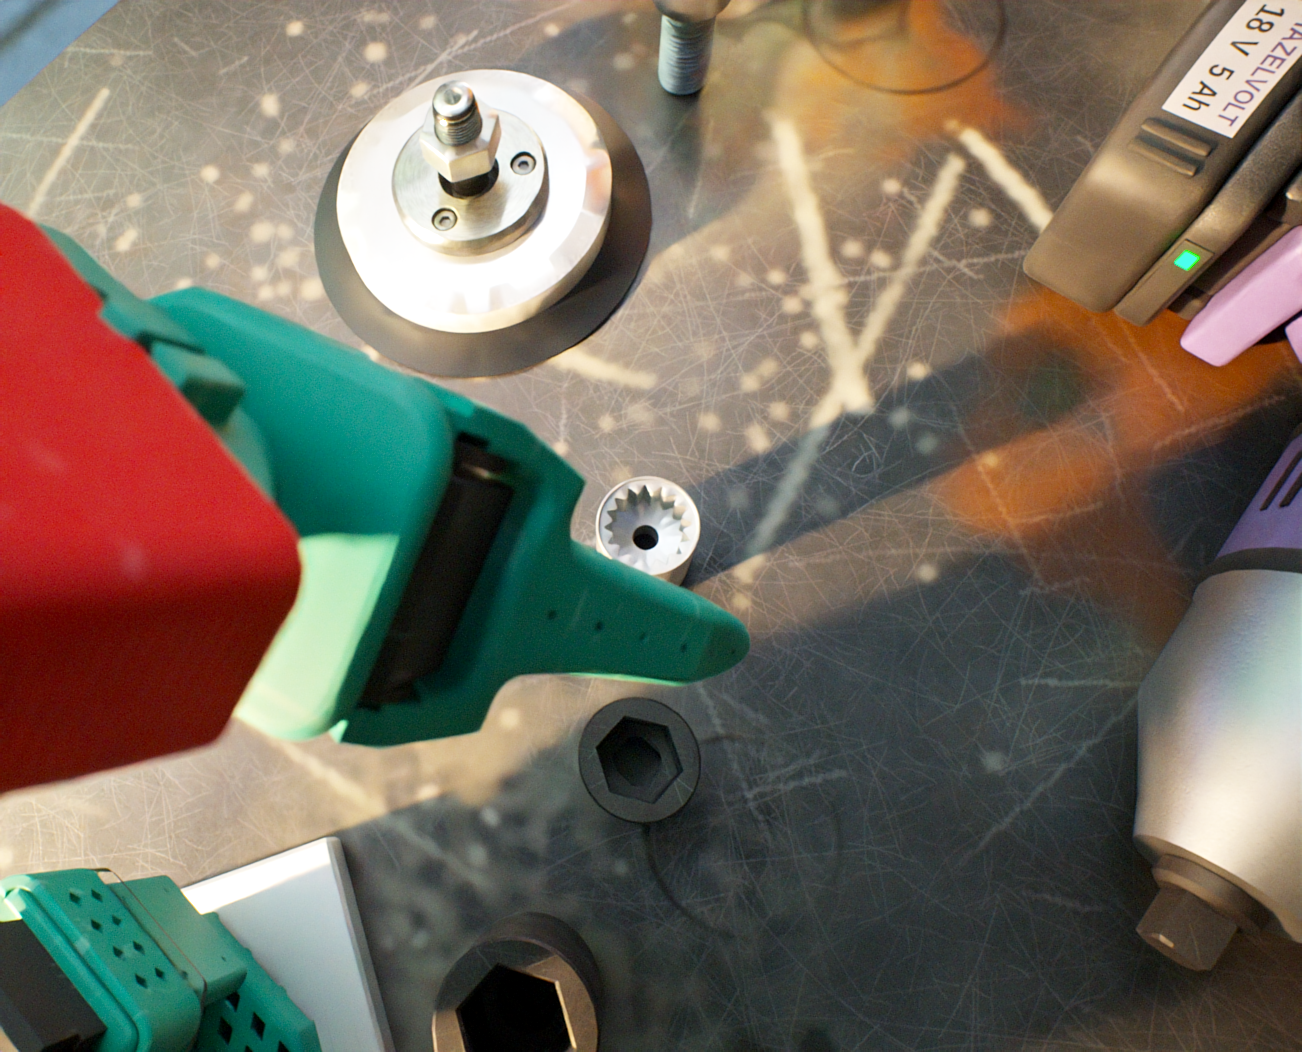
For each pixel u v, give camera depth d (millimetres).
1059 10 376
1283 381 323
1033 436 331
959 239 355
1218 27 285
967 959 290
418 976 311
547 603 138
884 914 297
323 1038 295
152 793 340
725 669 173
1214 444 321
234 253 399
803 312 355
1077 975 284
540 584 136
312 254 394
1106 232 299
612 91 394
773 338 354
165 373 91
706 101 387
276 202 403
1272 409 321
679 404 352
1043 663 310
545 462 129
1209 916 244
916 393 341
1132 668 305
